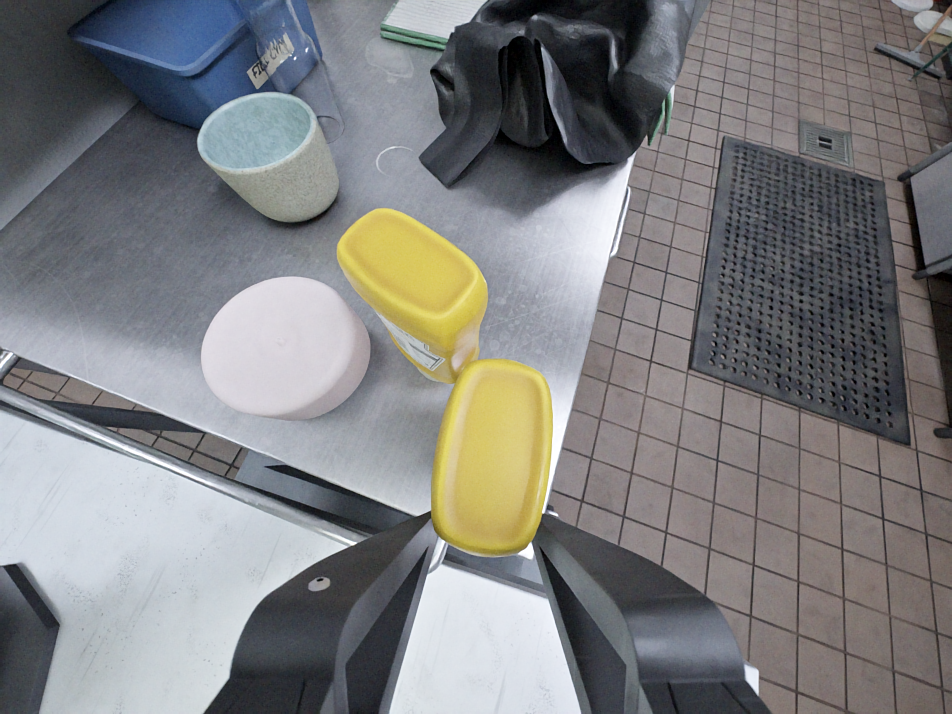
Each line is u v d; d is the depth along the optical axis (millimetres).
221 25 368
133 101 360
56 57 298
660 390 1188
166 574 294
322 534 238
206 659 274
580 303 283
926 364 1262
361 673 75
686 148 1624
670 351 1243
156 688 267
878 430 1153
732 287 1351
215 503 315
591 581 67
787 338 1279
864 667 925
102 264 280
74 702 262
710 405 1176
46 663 267
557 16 297
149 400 242
